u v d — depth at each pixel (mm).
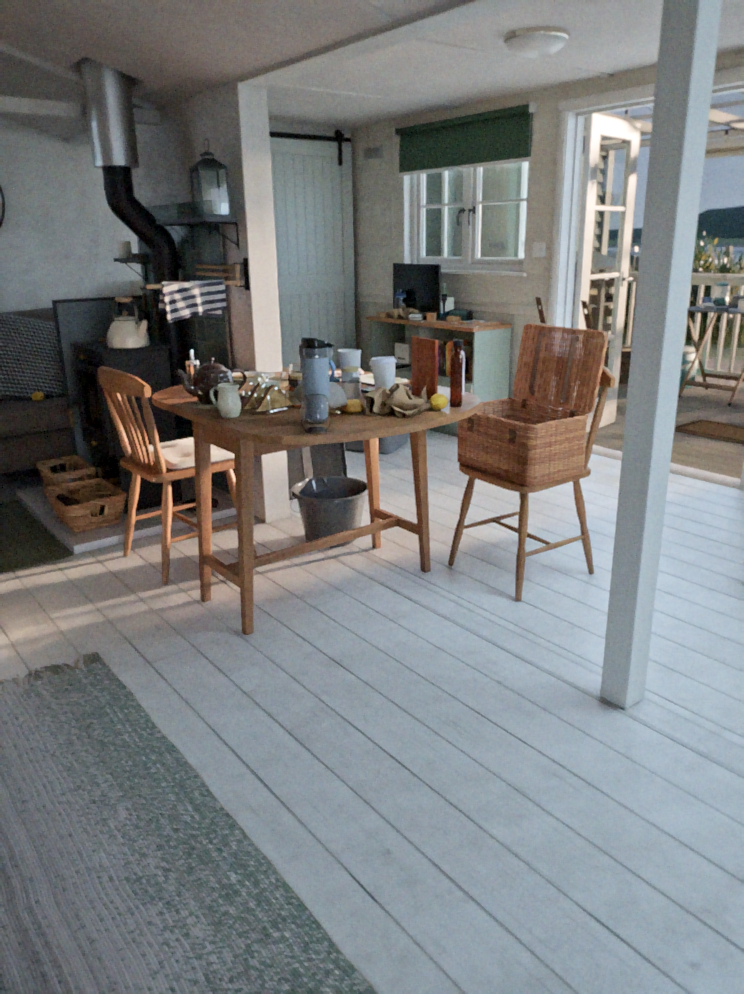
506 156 4773
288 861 1649
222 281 3249
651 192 1777
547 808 1791
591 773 1906
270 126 5534
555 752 1986
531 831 1723
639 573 2025
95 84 3270
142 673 2380
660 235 1782
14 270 4744
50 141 4693
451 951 1435
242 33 2610
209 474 2712
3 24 2995
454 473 4366
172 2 2482
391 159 5628
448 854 1662
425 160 5338
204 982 1374
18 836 1721
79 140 4625
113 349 3479
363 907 1533
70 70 3385
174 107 3532
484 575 3037
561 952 1430
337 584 2977
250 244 3242
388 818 1768
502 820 1756
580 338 2795
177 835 1716
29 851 1678
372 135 5748
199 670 2393
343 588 2942
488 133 4850
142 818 1769
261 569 3124
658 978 1377
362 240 6100
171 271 3672
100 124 3319
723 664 2381
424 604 2803
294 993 1352
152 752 1998
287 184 5658
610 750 1990
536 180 4652
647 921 1492
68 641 2583
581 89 4284
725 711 2146
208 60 2923
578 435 2763
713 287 6620
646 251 1818
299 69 2810
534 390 2978
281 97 4625
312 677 2345
